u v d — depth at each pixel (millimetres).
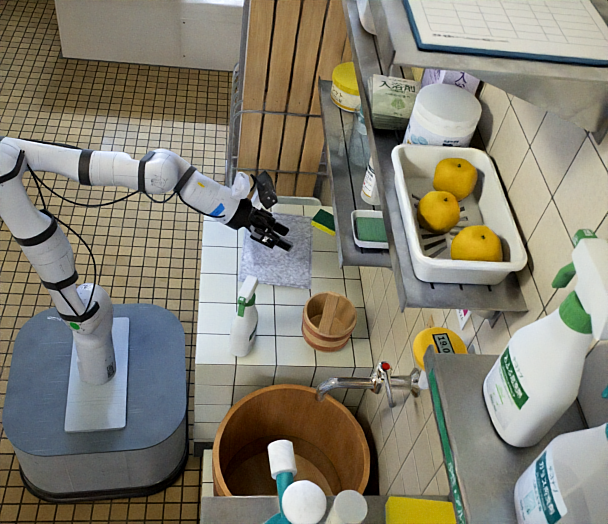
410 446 1369
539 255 867
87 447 1679
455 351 1023
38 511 1849
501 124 1003
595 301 568
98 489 1846
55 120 2954
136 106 3096
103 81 3189
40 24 3438
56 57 3267
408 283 888
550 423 673
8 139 1326
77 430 1695
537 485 619
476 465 692
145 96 3155
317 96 2236
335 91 1609
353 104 1601
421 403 1315
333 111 1614
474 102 1016
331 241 1963
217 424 1864
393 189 1010
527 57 623
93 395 1764
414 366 1370
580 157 779
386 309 1603
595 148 751
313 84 2273
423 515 1045
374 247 1315
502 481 684
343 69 1618
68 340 1876
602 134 730
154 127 3012
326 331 1614
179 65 3341
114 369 1796
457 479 662
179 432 1798
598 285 563
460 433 715
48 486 1800
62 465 1708
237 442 1729
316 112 2289
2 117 2921
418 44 611
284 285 1823
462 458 696
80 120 2977
